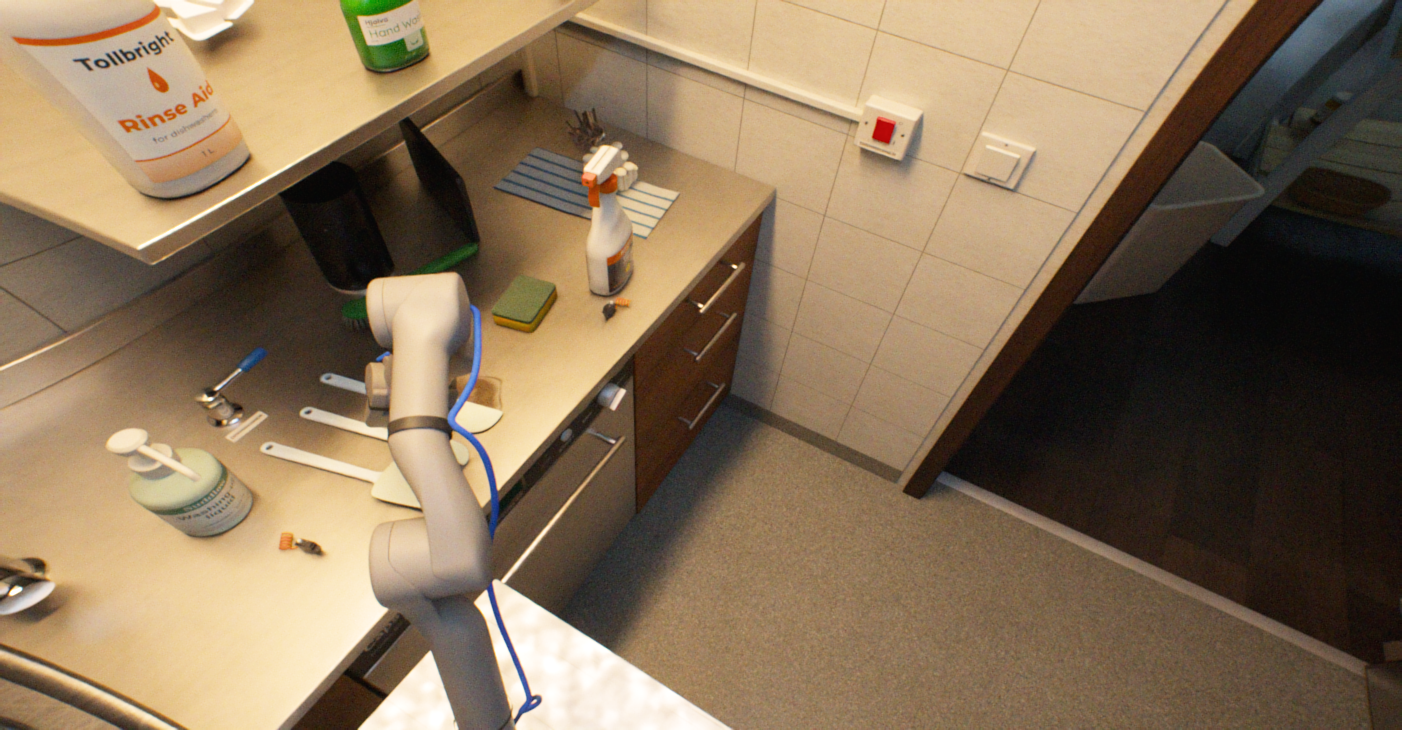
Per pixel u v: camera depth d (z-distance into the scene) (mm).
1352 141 2872
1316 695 1788
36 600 826
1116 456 2156
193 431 996
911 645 1762
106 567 882
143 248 641
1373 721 1755
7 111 728
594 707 881
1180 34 943
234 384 1047
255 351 1003
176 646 833
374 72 832
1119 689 1741
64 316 1010
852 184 1345
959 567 1896
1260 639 1851
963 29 1057
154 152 639
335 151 758
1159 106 1019
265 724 791
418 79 831
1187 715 1723
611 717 876
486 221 1300
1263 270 2736
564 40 1415
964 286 1400
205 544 903
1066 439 2180
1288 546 2020
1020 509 2015
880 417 1836
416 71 840
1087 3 963
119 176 690
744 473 2015
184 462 836
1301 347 2499
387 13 786
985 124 1145
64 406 1008
